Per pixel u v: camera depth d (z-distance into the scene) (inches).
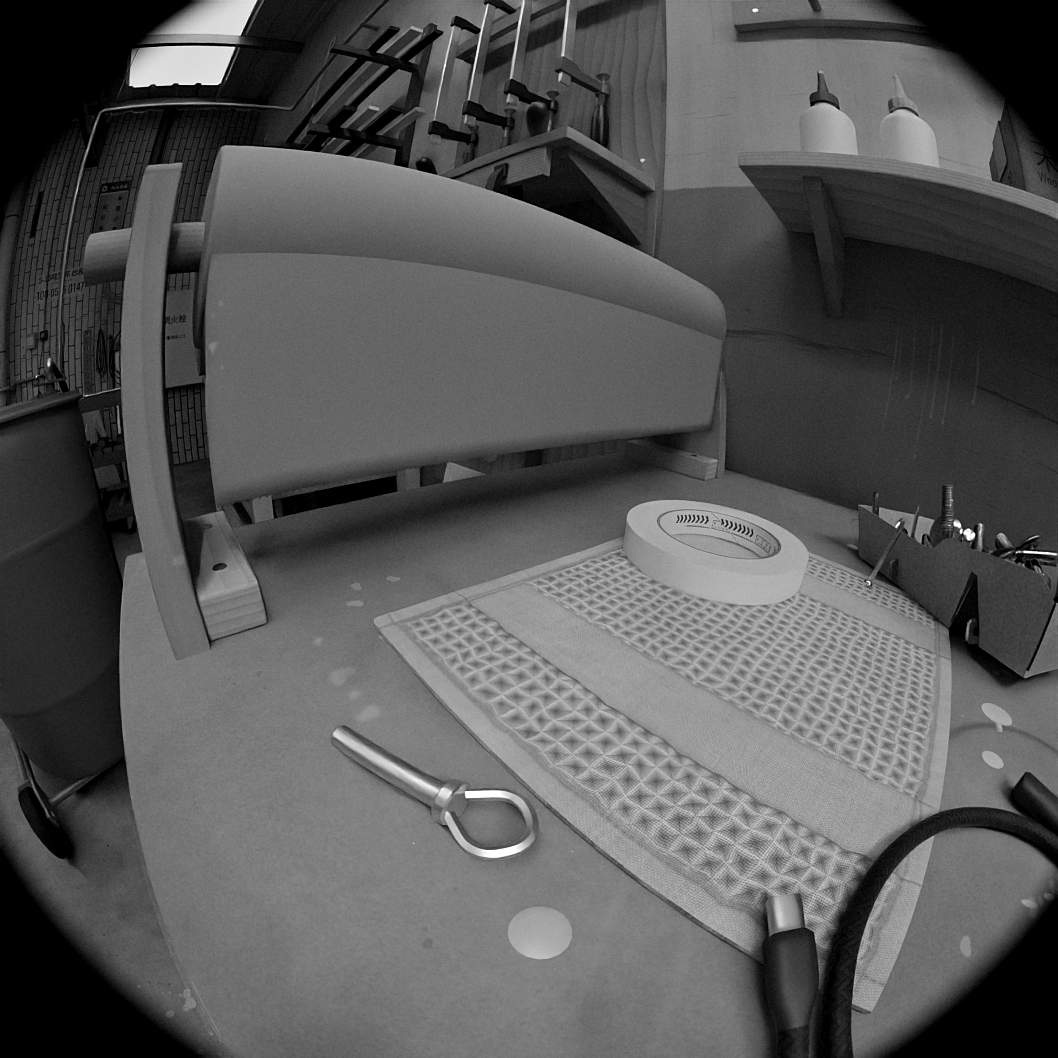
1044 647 4.51
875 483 17.16
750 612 8.31
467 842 3.45
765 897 2.95
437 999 2.09
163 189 3.53
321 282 5.81
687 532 12.02
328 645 6.50
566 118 21.89
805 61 11.19
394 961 2.37
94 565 23.86
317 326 6.07
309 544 9.79
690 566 8.66
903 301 13.85
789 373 19.00
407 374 7.64
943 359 13.28
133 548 67.40
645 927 2.90
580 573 9.48
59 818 16.63
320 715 5.11
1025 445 11.07
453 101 29.09
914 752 4.43
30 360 67.18
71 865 13.52
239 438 5.77
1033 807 2.53
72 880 12.34
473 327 8.27
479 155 28.00
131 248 3.55
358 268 6.16
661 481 17.74
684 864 3.47
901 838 2.99
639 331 12.26
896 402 15.54
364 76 30.02
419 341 7.55
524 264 8.50
